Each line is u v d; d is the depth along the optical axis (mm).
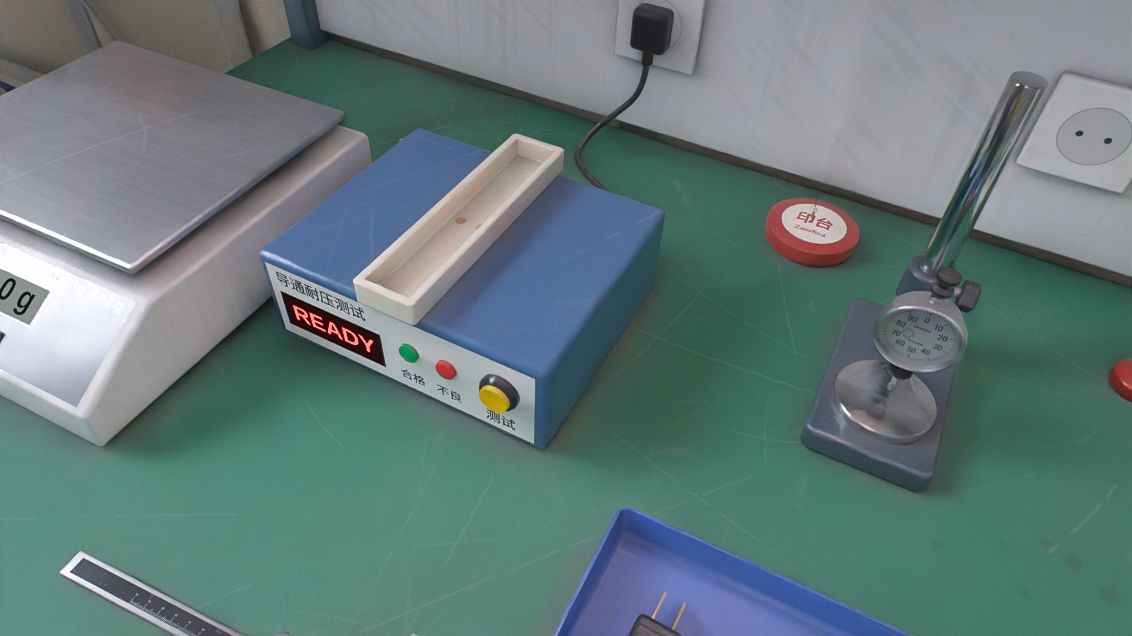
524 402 506
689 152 826
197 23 1113
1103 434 576
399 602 463
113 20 1203
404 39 898
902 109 678
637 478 532
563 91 837
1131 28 564
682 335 632
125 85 676
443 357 519
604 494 522
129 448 533
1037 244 696
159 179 581
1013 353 632
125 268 513
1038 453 561
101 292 526
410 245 542
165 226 542
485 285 533
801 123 731
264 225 594
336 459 533
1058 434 574
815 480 537
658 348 620
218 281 569
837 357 591
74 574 462
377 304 506
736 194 775
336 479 522
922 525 515
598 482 529
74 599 457
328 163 642
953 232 534
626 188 775
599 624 455
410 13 870
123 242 528
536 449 546
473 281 536
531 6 790
